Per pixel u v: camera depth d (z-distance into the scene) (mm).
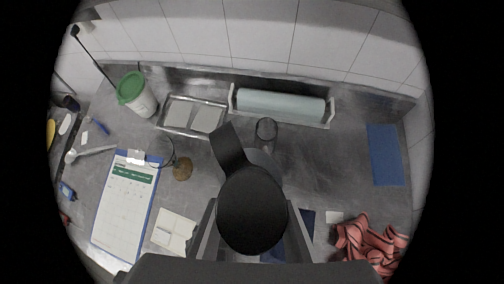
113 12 515
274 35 490
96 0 187
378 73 500
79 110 646
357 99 577
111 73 777
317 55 511
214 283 55
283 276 56
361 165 541
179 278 56
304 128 608
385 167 525
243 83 648
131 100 566
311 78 576
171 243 507
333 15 400
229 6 445
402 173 511
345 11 383
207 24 505
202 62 647
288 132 608
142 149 635
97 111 731
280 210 100
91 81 952
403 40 385
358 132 583
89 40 646
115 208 557
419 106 513
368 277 51
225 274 58
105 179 605
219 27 506
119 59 726
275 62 572
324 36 454
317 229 487
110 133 679
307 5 398
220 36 533
